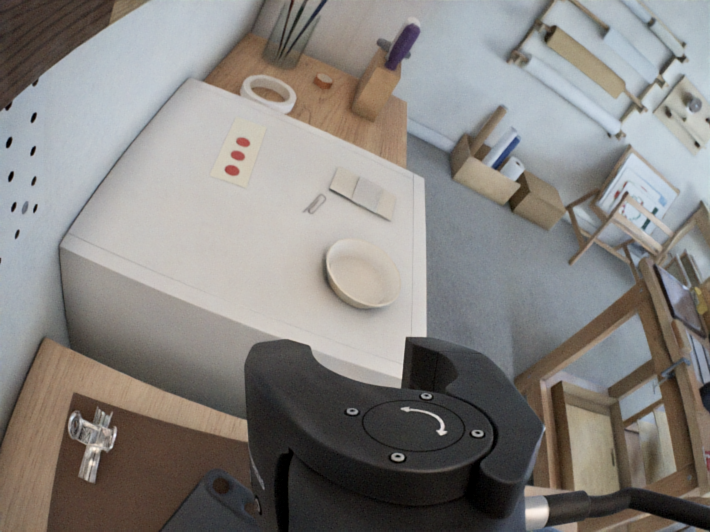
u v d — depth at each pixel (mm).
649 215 2720
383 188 662
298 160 613
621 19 2155
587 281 2941
